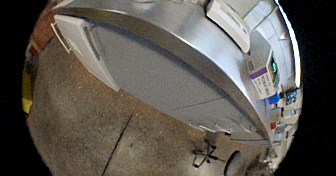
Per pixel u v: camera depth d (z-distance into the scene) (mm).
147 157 720
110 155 605
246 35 173
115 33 176
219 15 158
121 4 93
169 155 790
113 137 699
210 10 159
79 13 86
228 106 227
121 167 582
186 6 171
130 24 98
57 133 380
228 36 193
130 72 345
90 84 796
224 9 161
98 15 92
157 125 889
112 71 454
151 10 102
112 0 95
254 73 131
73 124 559
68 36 222
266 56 164
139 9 96
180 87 270
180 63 183
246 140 638
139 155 706
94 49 220
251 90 126
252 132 614
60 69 650
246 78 131
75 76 741
